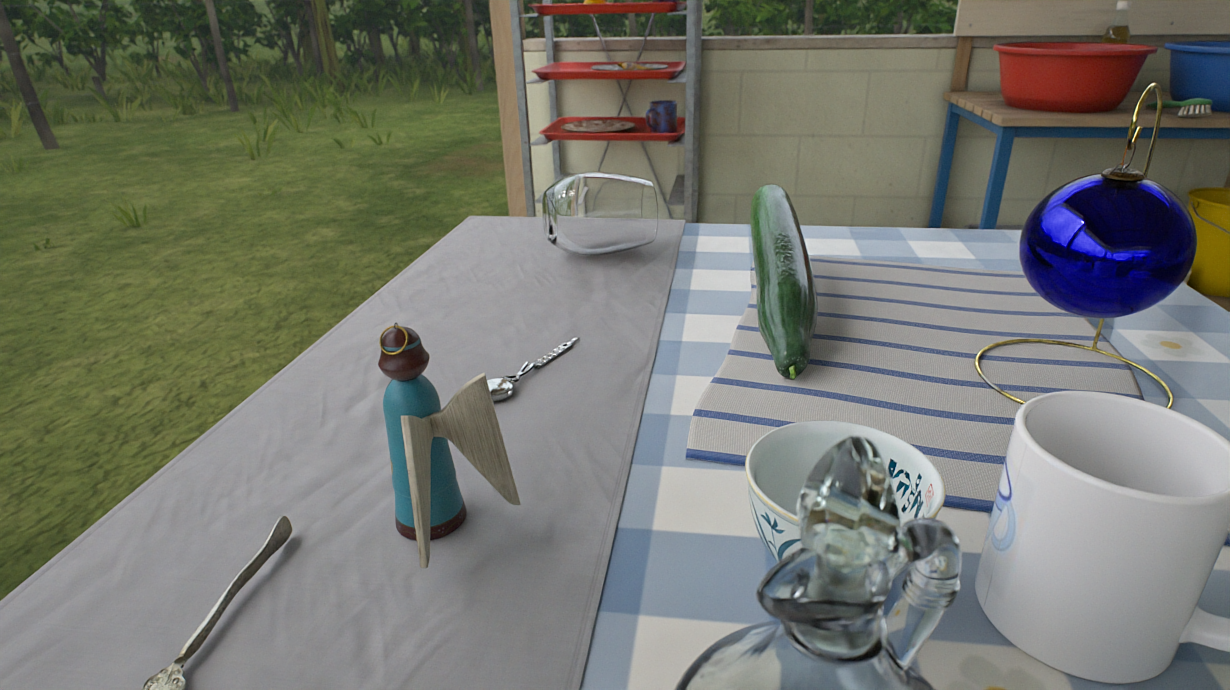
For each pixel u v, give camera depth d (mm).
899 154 2340
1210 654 311
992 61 2189
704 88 2328
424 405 357
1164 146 2230
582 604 341
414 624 331
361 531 391
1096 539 274
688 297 693
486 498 415
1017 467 301
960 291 694
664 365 565
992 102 1987
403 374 347
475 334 621
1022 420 306
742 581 355
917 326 623
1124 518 265
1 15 5524
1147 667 293
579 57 2335
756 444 356
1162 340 592
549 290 712
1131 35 2110
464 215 3881
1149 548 266
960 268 751
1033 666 307
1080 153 2270
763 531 330
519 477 433
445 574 360
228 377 2226
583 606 340
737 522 395
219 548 380
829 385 530
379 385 540
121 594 351
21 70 5699
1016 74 1828
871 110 2293
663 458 451
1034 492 291
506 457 378
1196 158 2234
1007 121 1748
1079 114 1769
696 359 574
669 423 488
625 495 418
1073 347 580
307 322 2603
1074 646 295
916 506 344
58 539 1555
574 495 416
